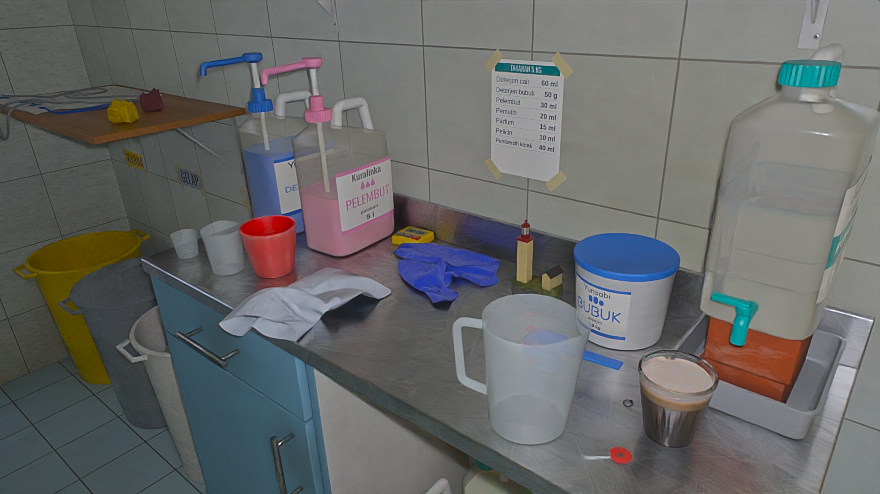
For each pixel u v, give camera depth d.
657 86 0.895
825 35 0.744
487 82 1.090
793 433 0.703
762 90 0.808
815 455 0.687
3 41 2.019
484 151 1.149
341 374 0.873
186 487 1.774
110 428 2.023
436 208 1.255
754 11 0.783
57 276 2.009
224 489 1.417
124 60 2.004
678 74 0.870
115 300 1.792
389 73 1.241
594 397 0.790
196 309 1.158
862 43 0.723
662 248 0.900
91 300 1.799
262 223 1.177
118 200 2.429
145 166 2.178
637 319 0.858
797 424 0.695
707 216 0.913
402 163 1.307
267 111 1.240
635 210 0.986
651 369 0.714
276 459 1.045
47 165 2.205
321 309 0.968
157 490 1.767
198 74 1.731
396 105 1.259
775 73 0.791
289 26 1.397
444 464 1.385
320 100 1.127
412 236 1.250
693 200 0.919
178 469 1.841
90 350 2.170
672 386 0.684
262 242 1.091
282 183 1.271
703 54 0.840
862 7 0.712
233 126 1.698
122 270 1.886
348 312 1.013
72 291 1.862
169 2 1.699
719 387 0.741
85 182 2.318
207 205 1.977
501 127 1.102
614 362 0.798
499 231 1.164
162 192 2.170
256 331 1.007
